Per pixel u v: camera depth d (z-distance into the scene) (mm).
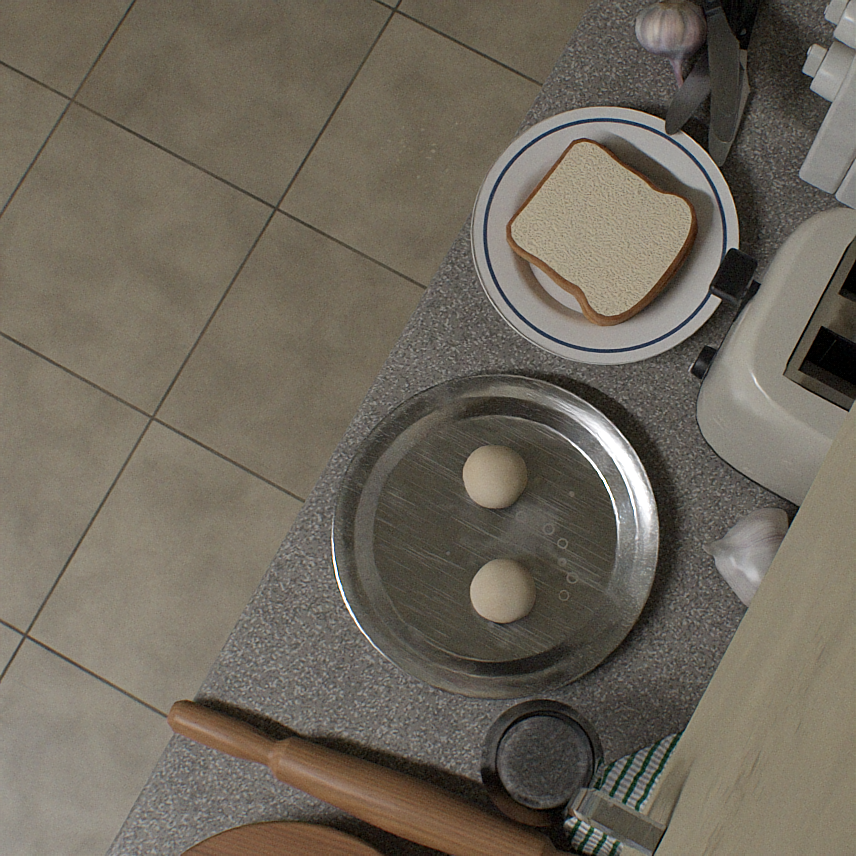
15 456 2282
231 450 2286
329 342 2316
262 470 2281
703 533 1355
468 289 1392
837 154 1315
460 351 1382
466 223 1403
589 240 1362
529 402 1361
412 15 2408
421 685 1330
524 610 1313
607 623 1327
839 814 355
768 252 1400
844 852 331
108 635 2237
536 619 1339
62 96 2381
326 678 1330
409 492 1358
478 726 1324
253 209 2351
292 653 1334
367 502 1349
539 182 1371
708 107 1424
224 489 2276
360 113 2379
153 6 2408
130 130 2372
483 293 1391
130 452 2284
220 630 2240
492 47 2400
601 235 1363
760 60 1432
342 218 2350
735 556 1303
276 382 2305
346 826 1308
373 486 1352
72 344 2312
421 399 1356
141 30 2401
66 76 2387
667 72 1429
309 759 1286
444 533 1352
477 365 1379
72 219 2346
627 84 1427
